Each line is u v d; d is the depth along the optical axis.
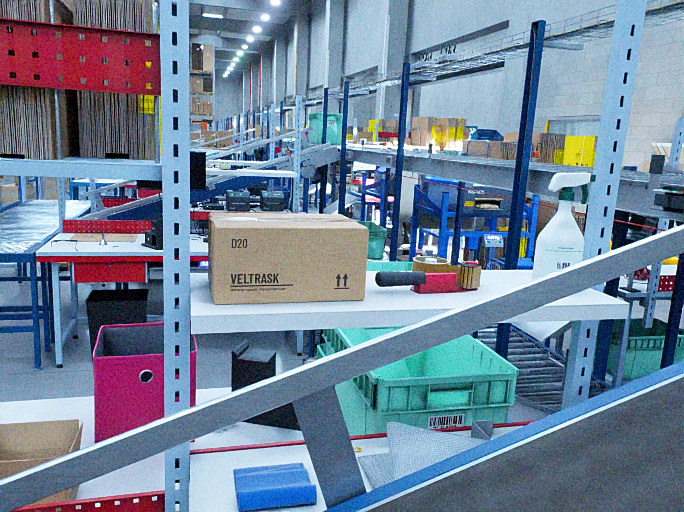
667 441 0.748
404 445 1.339
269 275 1.101
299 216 1.247
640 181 1.980
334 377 0.737
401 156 4.120
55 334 4.278
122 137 1.251
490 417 1.510
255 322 1.051
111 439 0.684
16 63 1.037
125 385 1.592
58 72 1.056
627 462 0.732
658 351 4.106
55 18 1.139
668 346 3.199
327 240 1.118
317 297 1.136
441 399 1.922
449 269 1.287
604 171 1.338
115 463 0.688
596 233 1.367
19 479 0.664
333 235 1.119
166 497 1.232
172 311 1.155
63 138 1.199
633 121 9.438
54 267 4.182
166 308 1.150
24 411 1.823
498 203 5.625
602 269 0.806
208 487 1.146
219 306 1.079
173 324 1.160
